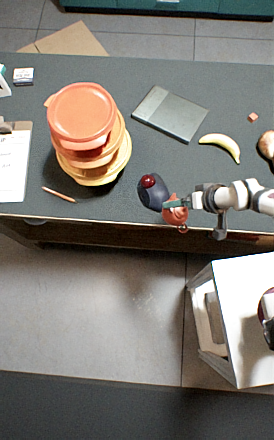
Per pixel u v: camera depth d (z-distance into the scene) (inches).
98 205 39.13
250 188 22.70
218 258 68.53
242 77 44.92
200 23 89.90
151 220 38.40
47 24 90.79
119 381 61.16
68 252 69.53
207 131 42.19
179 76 45.15
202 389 60.46
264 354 35.20
